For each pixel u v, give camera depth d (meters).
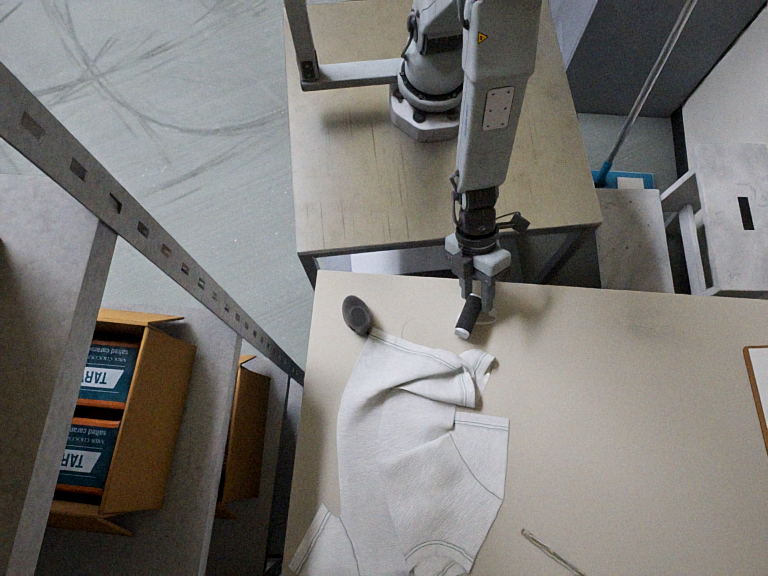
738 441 0.915
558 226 0.998
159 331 0.680
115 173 1.914
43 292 0.382
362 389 0.928
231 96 2.014
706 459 0.906
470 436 0.916
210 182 1.902
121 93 2.020
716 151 1.364
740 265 1.269
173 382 0.694
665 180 1.900
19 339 0.371
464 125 0.695
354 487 0.892
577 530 0.872
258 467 1.028
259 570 1.026
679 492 0.890
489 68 0.600
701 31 1.586
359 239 0.990
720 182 1.337
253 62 2.062
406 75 0.968
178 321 0.766
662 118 1.979
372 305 0.991
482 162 0.734
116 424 0.671
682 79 1.781
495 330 0.976
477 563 0.858
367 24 1.143
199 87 2.027
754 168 1.349
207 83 2.032
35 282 0.384
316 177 1.030
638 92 1.857
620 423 0.925
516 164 1.038
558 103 1.081
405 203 1.012
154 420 0.661
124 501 0.616
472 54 0.591
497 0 0.550
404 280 1.006
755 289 1.250
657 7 1.517
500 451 0.909
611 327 0.977
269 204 1.875
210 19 2.127
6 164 1.927
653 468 0.902
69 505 0.626
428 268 1.457
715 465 0.903
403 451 0.896
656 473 0.899
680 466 0.903
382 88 1.093
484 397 0.939
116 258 1.814
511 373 0.952
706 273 1.693
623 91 1.858
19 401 0.358
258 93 2.018
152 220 0.477
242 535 1.045
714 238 1.290
